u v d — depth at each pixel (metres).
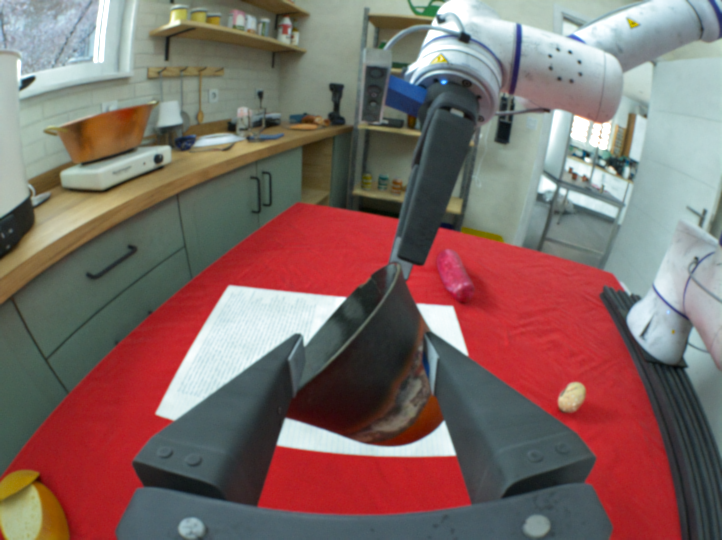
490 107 0.260
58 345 0.391
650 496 0.209
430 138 0.200
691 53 0.673
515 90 0.283
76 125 0.466
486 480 0.066
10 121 0.247
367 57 0.226
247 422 0.083
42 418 0.326
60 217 0.440
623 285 0.780
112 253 0.523
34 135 0.516
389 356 0.156
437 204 0.200
